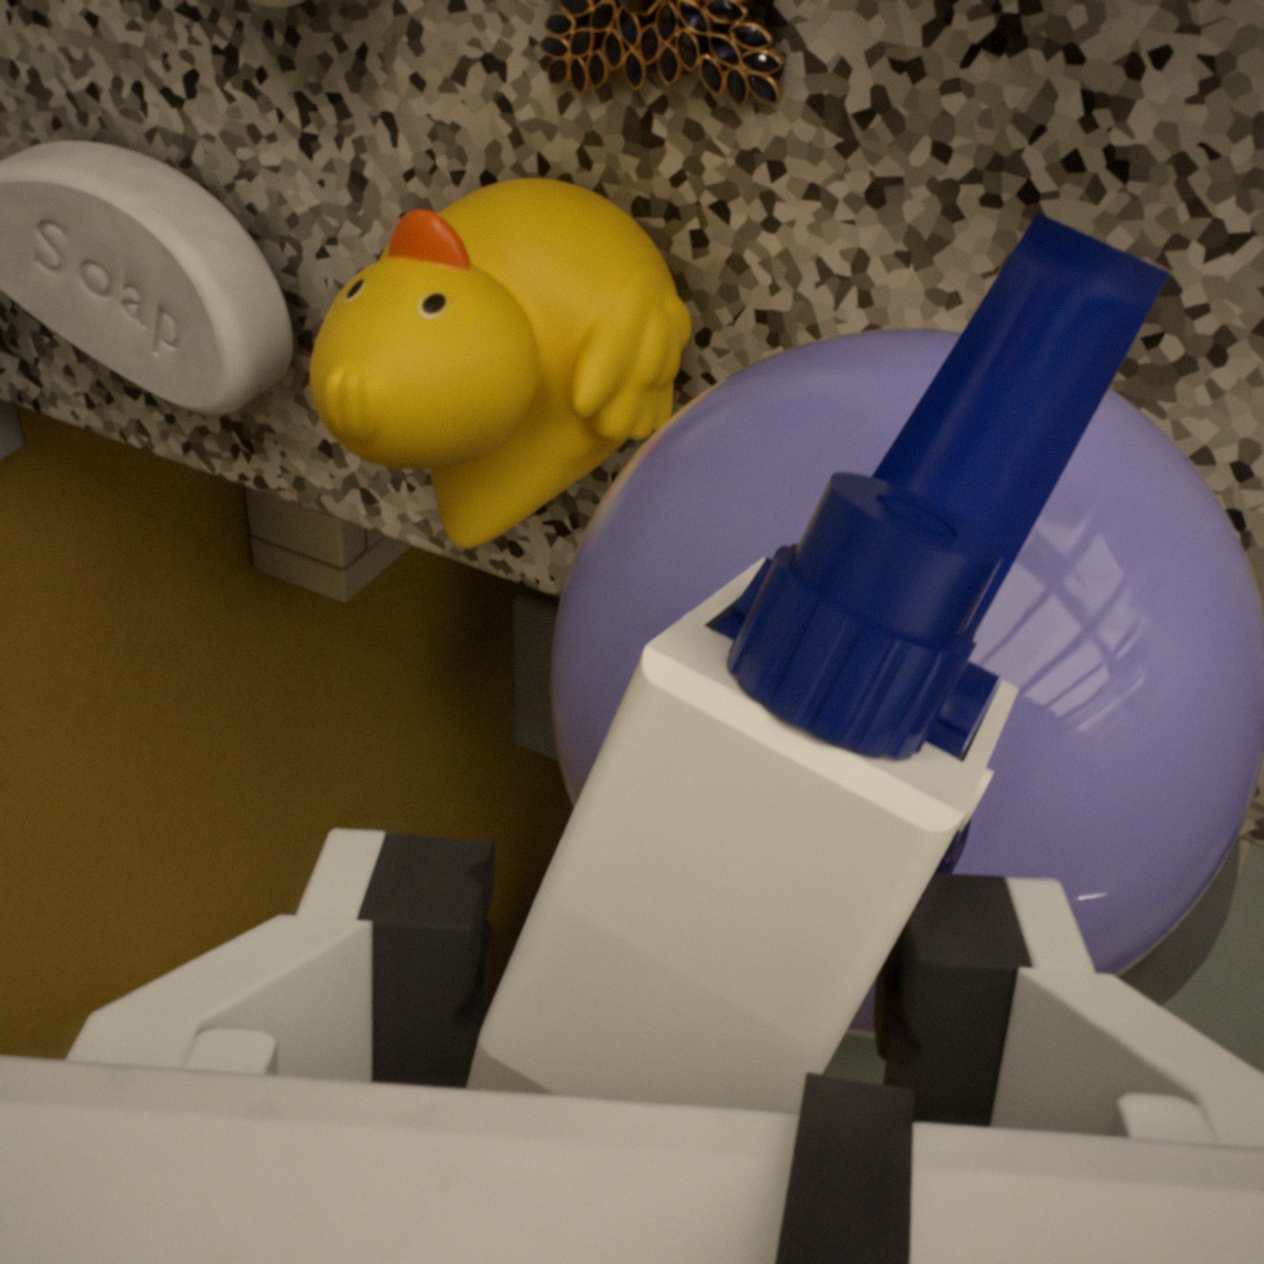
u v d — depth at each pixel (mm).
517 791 1054
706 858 120
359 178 407
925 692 116
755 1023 123
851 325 365
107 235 421
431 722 914
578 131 371
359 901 139
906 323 358
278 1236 91
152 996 123
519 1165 97
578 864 124
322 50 392
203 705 713
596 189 377
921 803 115
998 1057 140
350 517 472
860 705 115
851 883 117
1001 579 141
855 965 119
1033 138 324
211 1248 90
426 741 916
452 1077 142
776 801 117
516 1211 94
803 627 115
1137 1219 96
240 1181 94
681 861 121
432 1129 99
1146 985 781
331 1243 91
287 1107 101
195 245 414
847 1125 101
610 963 126
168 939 748
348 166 407
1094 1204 97
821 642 114
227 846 767
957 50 322
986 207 336
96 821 672
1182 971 776
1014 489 147
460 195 395
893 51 328
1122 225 325
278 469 476
